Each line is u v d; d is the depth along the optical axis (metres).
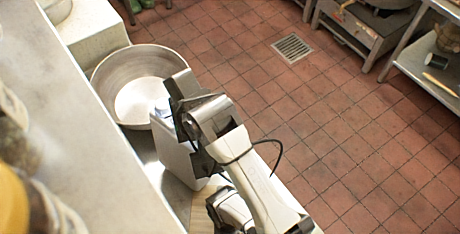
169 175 1.048
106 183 0.339
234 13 2.651
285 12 2.664
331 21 2.473
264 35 2.533
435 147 2.068
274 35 2.534
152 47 1.176
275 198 0.557
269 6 2.697
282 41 2.528
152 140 1.109
